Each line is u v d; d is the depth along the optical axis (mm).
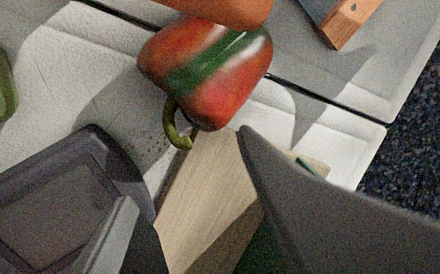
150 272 61
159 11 236
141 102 255
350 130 345
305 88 309
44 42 218
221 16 81
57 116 237
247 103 289
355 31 283
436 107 1534
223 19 81
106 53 234
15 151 236
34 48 217
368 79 329
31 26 212
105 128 253
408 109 1463
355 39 306
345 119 337
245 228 323
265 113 300
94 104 243
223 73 192
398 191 1662
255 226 327
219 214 305
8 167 238
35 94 227
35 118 232
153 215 267
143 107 257
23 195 225
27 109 229
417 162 1629
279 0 265
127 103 252
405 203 1729
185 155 273
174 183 276
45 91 228
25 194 225
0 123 226
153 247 67
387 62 330
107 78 240
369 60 321
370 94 338
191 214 294
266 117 302
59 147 227
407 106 1463
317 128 328
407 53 335
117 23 230
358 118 346
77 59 228
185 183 280
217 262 327
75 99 237
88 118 245
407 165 1614
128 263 56
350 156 360
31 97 227
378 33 313
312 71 301
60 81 230
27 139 236
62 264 254
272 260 282
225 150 282
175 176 276
